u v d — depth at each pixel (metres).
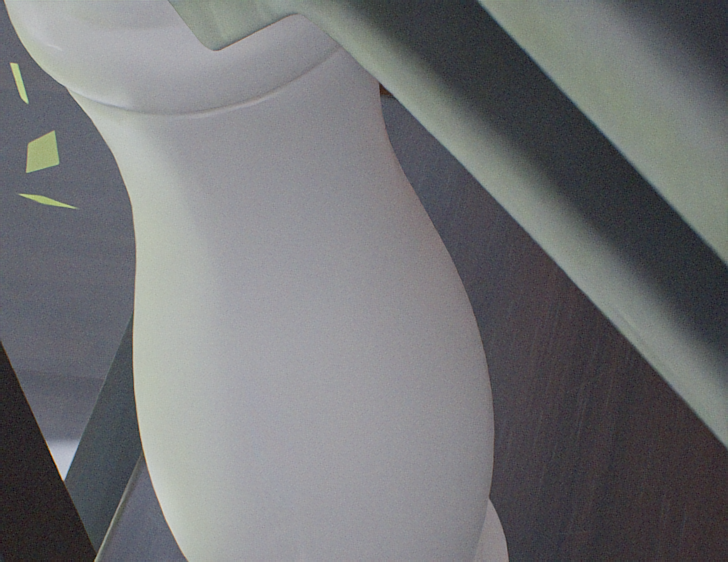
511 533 0.294
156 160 0.170
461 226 0.352
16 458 0.883
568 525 0.293
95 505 1.080
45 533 0.927
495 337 0.328
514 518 0.296
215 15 0.124
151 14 0.150
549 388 0.316
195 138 0.163
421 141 0.373
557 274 0.337
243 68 0.153
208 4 0.124
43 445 0.916
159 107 0.157
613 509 0.294
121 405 1.138
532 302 0.333
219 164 0.168
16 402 0.878
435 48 0.052
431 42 0.052
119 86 0.155
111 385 1.153
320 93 0.165
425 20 0.054
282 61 0.154
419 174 0.366
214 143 0.164
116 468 1.099
